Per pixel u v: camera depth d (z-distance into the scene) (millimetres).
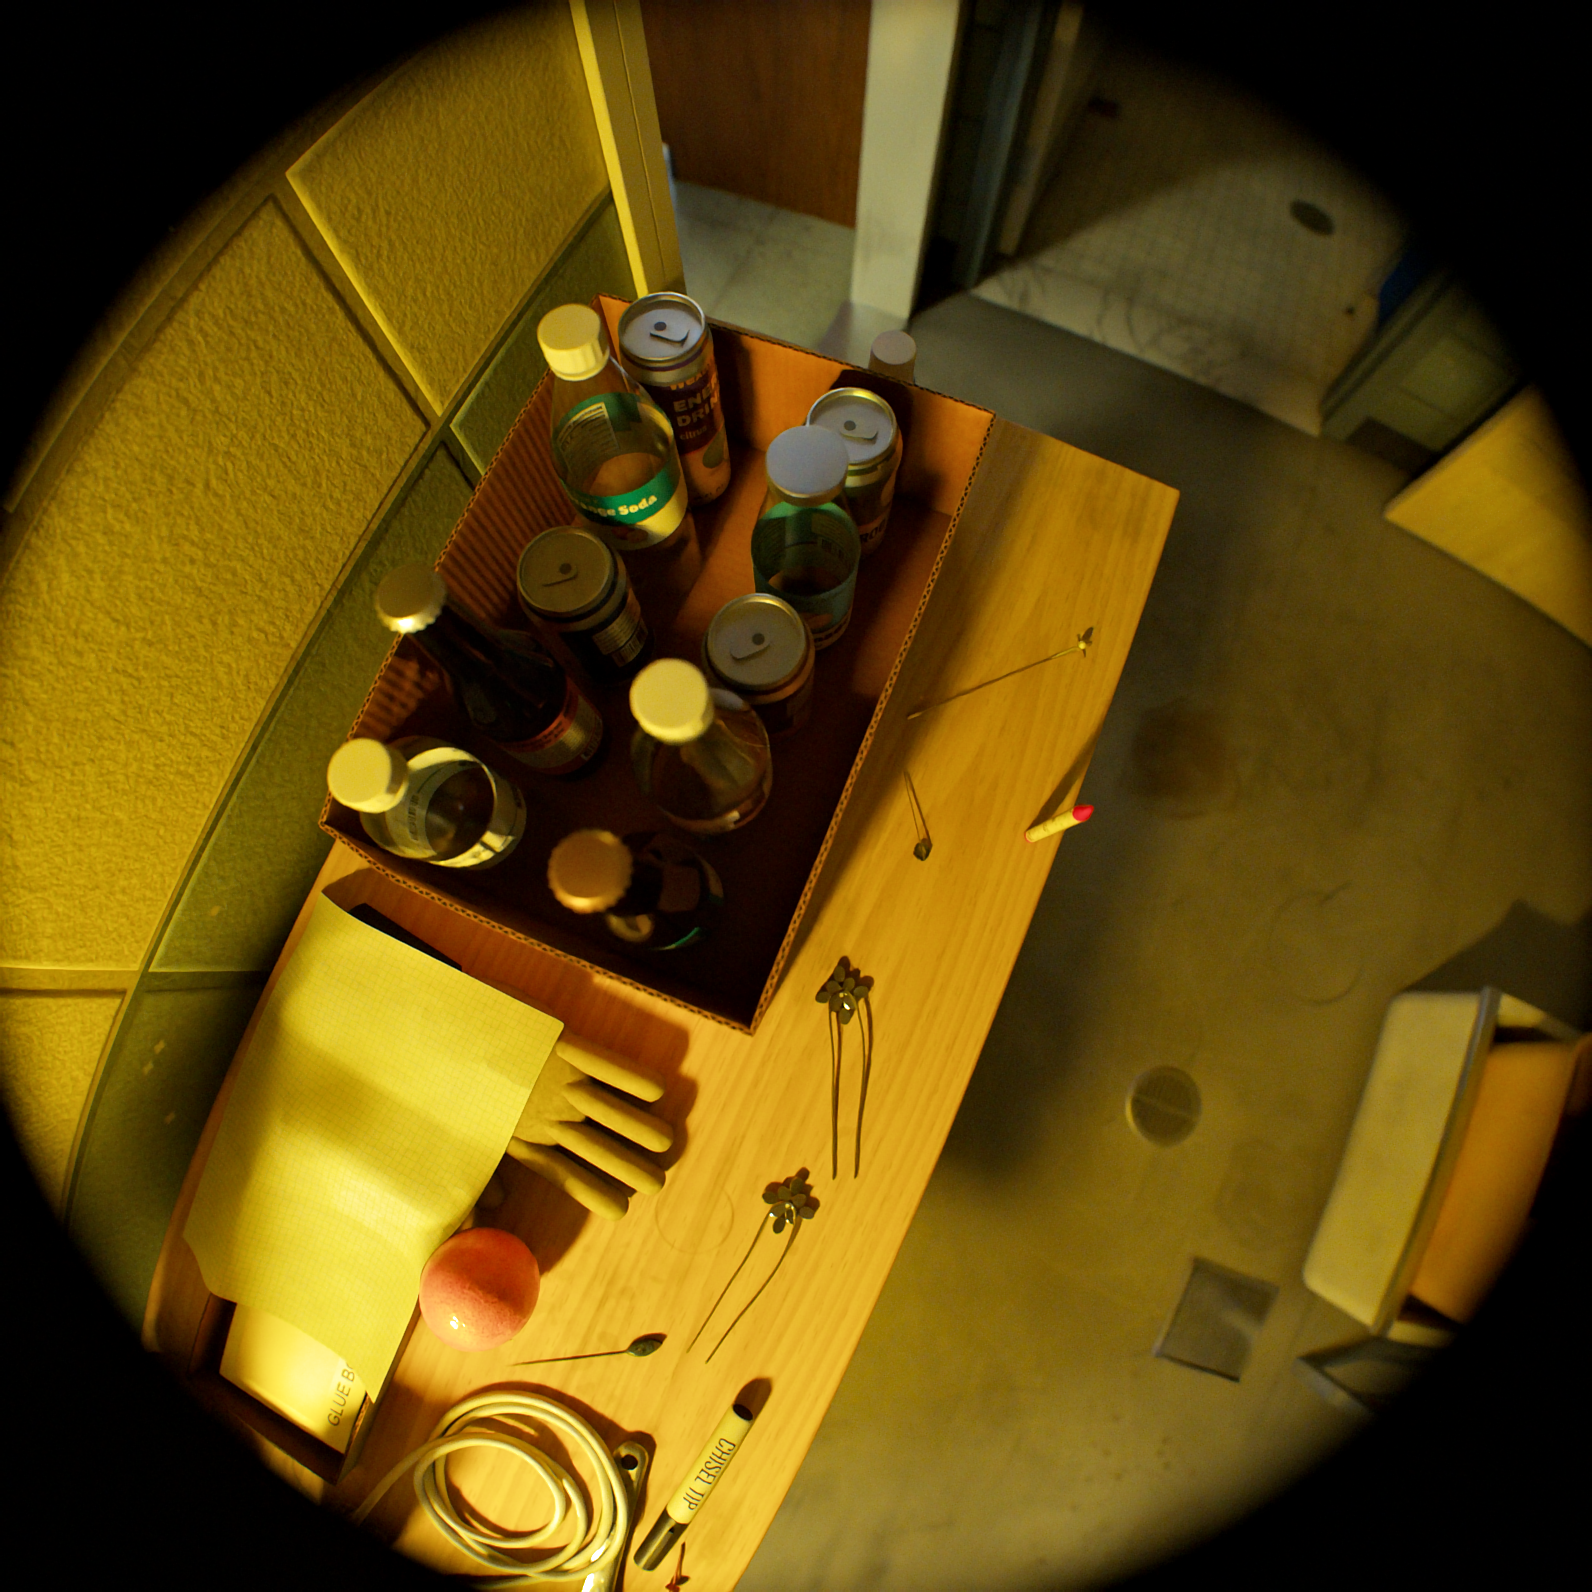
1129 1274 1263
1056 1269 1267
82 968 353
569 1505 427
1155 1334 1239
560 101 413
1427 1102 1149
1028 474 570
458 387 463
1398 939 1376
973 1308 1255
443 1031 464
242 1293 426
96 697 311
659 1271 460
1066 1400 1218
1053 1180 1298
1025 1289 1260
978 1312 1253
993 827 515
